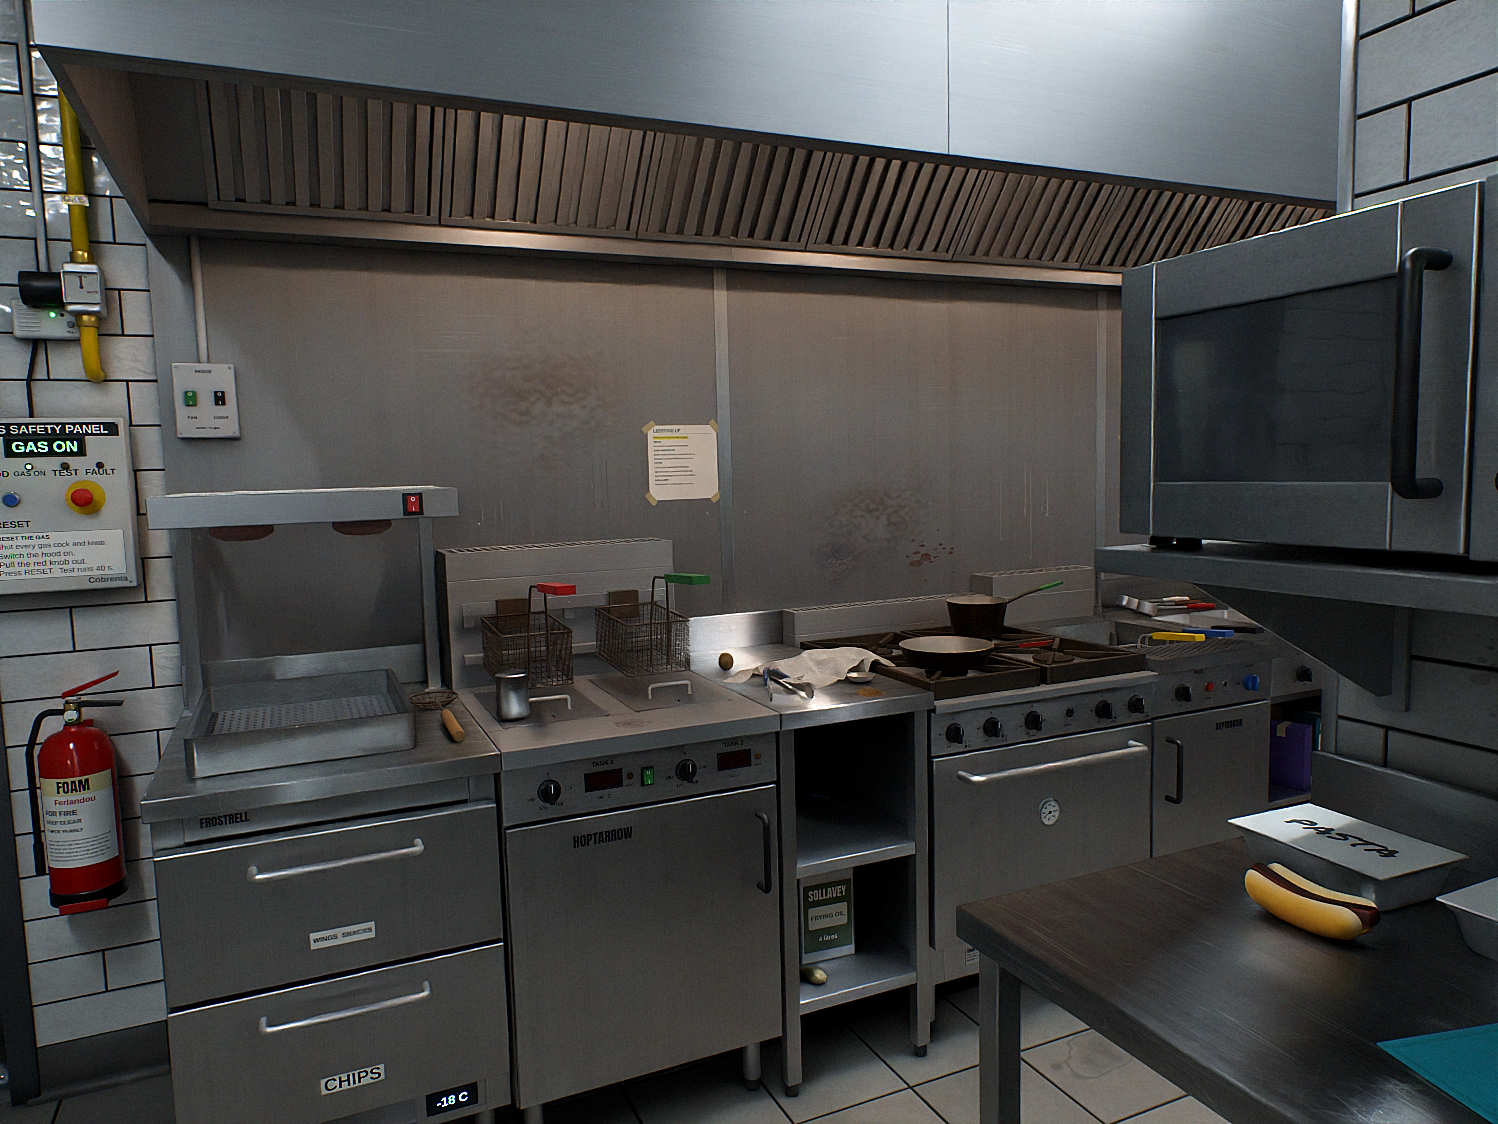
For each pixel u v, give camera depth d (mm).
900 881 2517
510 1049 2051
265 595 2454
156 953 2428
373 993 1871
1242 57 2151
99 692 2338
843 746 2739
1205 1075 873
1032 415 3365
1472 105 1219
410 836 1876
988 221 3009
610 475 2785
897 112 1819
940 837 2378
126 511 2250
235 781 1779
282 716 2183
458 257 2575
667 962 2117
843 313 3043
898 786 2496
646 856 2078
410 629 2600
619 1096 2302
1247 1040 906
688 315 2841
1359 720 1404
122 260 2287
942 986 2744
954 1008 2632
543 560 2560
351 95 1499
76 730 2220
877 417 3120
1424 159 1274
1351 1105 812
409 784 1854
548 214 2526
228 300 2372
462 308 2589
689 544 2898
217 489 2394
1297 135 2236
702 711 2196
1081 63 1978
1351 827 1269
